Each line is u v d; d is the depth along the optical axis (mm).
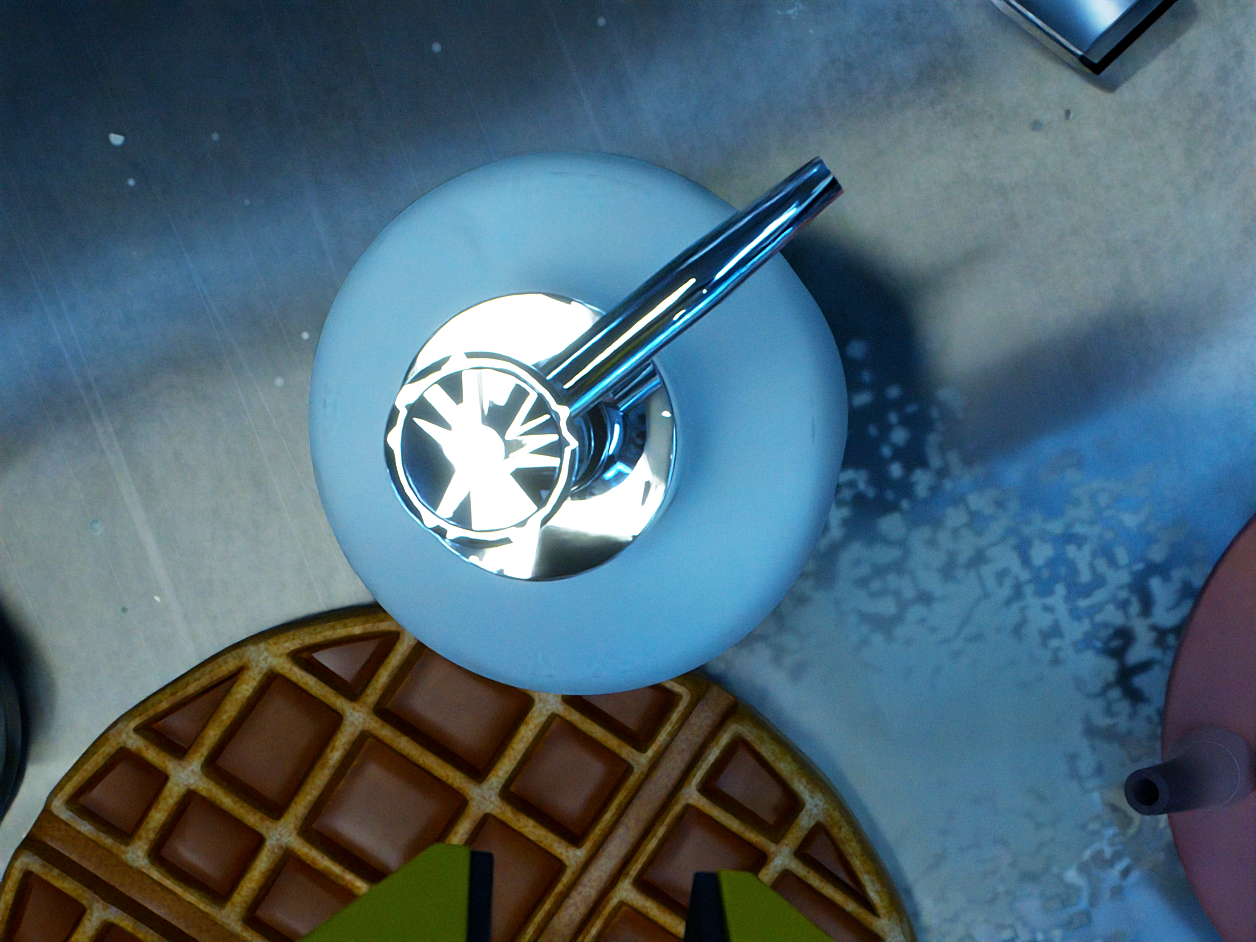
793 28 386
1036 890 420
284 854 407
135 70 391
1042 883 420
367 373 281
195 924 416
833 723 414
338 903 413
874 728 414
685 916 408
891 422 401
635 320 220
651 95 389
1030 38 386
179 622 414
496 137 392
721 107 390
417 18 388
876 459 403
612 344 221
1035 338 397
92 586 412
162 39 390
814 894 410
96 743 403
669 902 409
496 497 223
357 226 396
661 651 291
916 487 403
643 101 390
